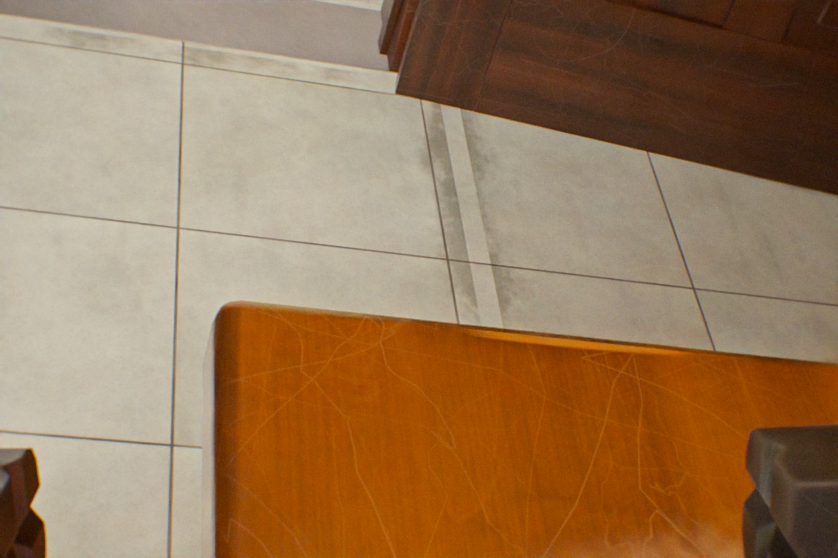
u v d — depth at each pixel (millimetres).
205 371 318
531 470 300
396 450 295
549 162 1910
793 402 337
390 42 1979
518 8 1822
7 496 147
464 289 1683
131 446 1394
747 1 1804
